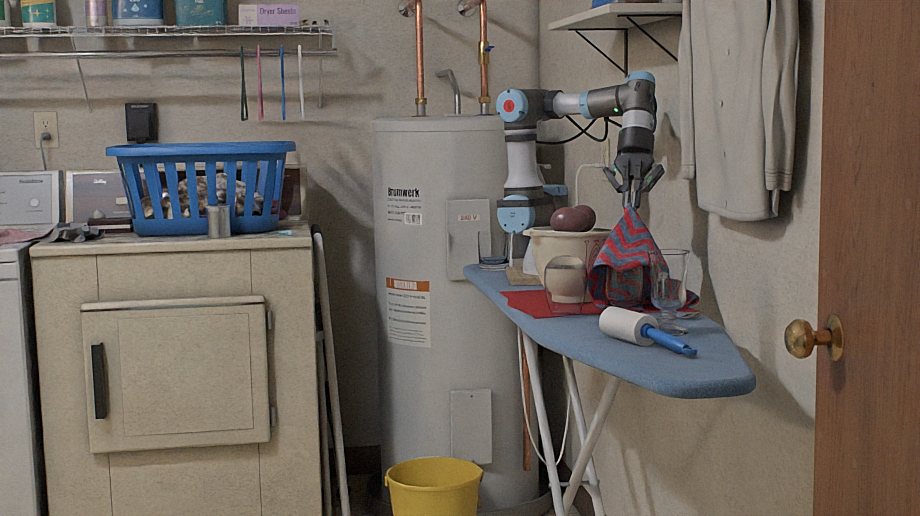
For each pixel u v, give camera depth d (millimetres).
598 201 3218
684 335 2034
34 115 3653
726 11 2121
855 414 1475
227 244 3052
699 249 2437
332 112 3807
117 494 3104
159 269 3044
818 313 1582
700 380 1704
